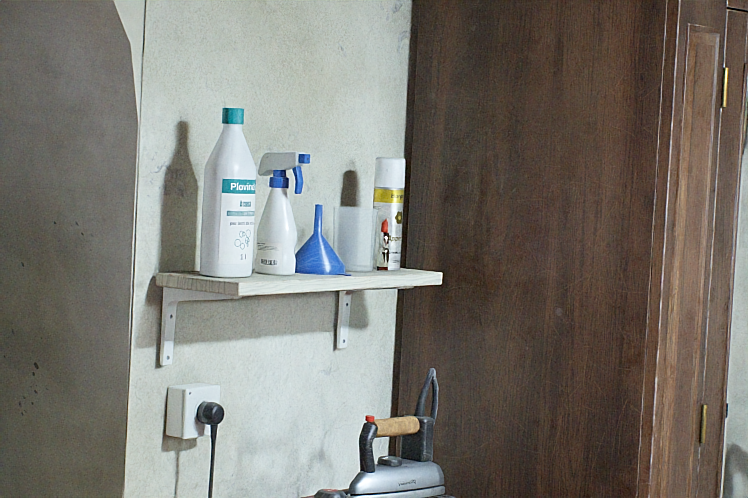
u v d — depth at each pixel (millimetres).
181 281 3047
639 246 3316
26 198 3195
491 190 3496
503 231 3482
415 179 3597
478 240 3515
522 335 3462
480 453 3521
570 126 3394
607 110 3348
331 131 3436
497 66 3483
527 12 3443
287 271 3156
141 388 3087
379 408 3620
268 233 3158
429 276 3390
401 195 3410
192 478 3205
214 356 3225
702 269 3402
